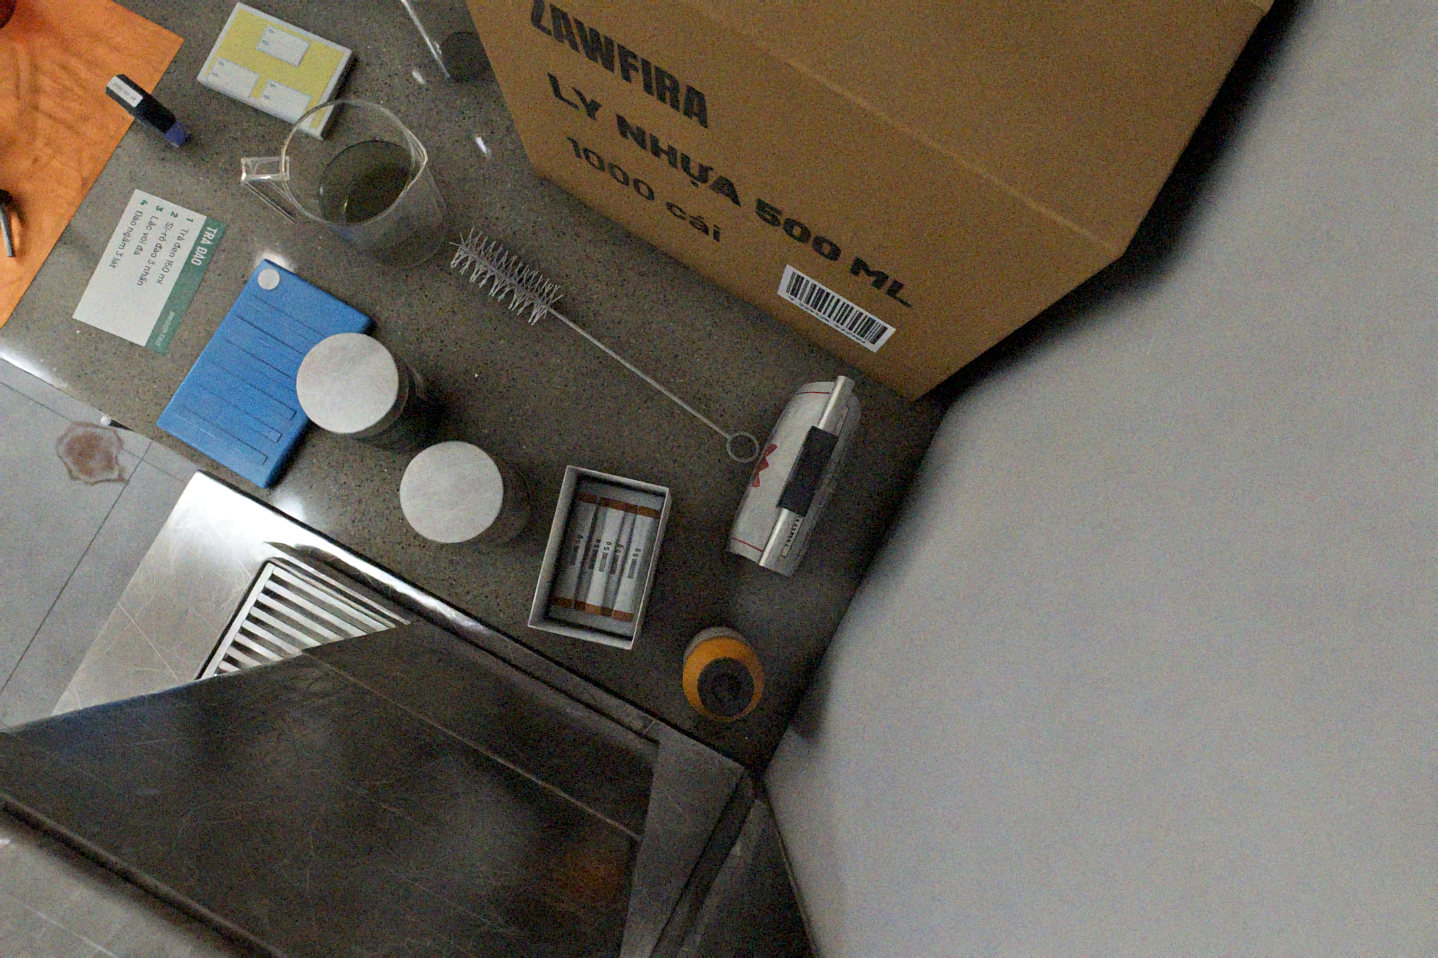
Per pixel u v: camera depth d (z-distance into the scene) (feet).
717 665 2.050
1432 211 0.859
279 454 2.615
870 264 1.950
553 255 2.741
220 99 2.796
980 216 1.515
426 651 2.228
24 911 0.819
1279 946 0.606
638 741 2.470
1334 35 1.302
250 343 2.653
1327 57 1.286
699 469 2.667
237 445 2.613
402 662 2.022
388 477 2.662
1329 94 1.216
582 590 2.414
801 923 1.528
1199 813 0.748
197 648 2.604
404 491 2.235
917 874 1.223
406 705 1.748
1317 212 1.080
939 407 2.690
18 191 2.758
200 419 2.621
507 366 2.702
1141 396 1.314
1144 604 1.005
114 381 2.694
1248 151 1.397
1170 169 1.404
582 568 2.429
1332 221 1.034
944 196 1.523
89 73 2.803
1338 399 0.852
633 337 2.713
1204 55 1.425
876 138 1.479
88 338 2.708
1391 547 0.691
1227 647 0.823
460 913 1.089
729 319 2.720
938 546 1.990
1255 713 0.744
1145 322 1.453
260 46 2.772
